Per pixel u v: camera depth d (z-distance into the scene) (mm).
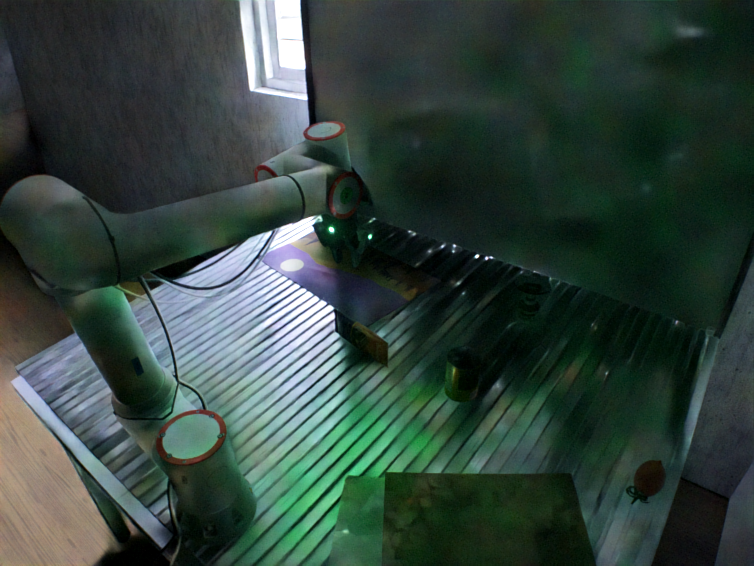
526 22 1286
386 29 1545
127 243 604
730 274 1249
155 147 3142
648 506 928
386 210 1889
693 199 1230
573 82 1285
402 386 1219
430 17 1441
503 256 1667
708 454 1781
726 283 1266
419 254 1725
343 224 1076
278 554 878
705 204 1216
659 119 1197
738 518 1558
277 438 1097
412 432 1103
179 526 923
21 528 1760
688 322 1377
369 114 1737
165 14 2514
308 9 1685
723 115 1103
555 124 1367
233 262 1708
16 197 652
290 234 1859
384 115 1701
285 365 1288
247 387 1239
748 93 1050
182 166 3047
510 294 1524
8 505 1839
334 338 1371
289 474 1020
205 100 2630
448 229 1755
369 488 989
